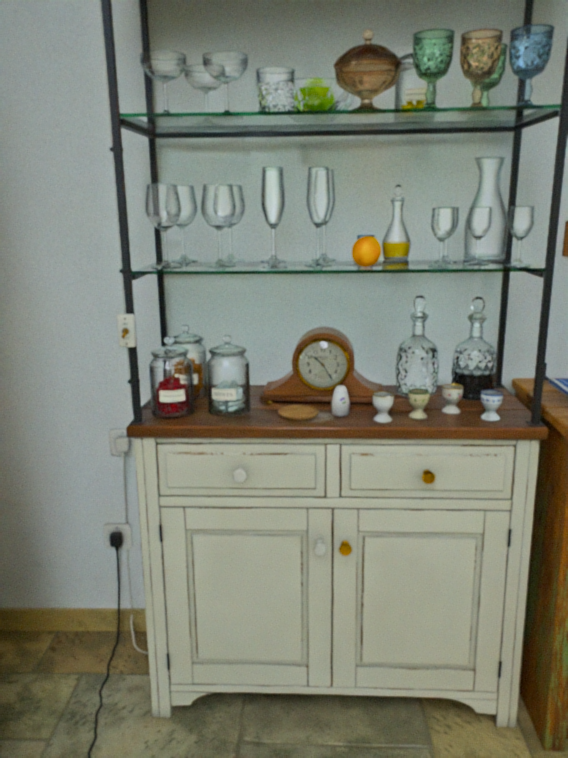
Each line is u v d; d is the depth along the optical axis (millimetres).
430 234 1757
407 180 1725
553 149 1692
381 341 1836
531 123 1505
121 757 1630
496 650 1651
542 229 1742
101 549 2038
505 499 1553
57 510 2011
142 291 1830
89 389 1909
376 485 1549
